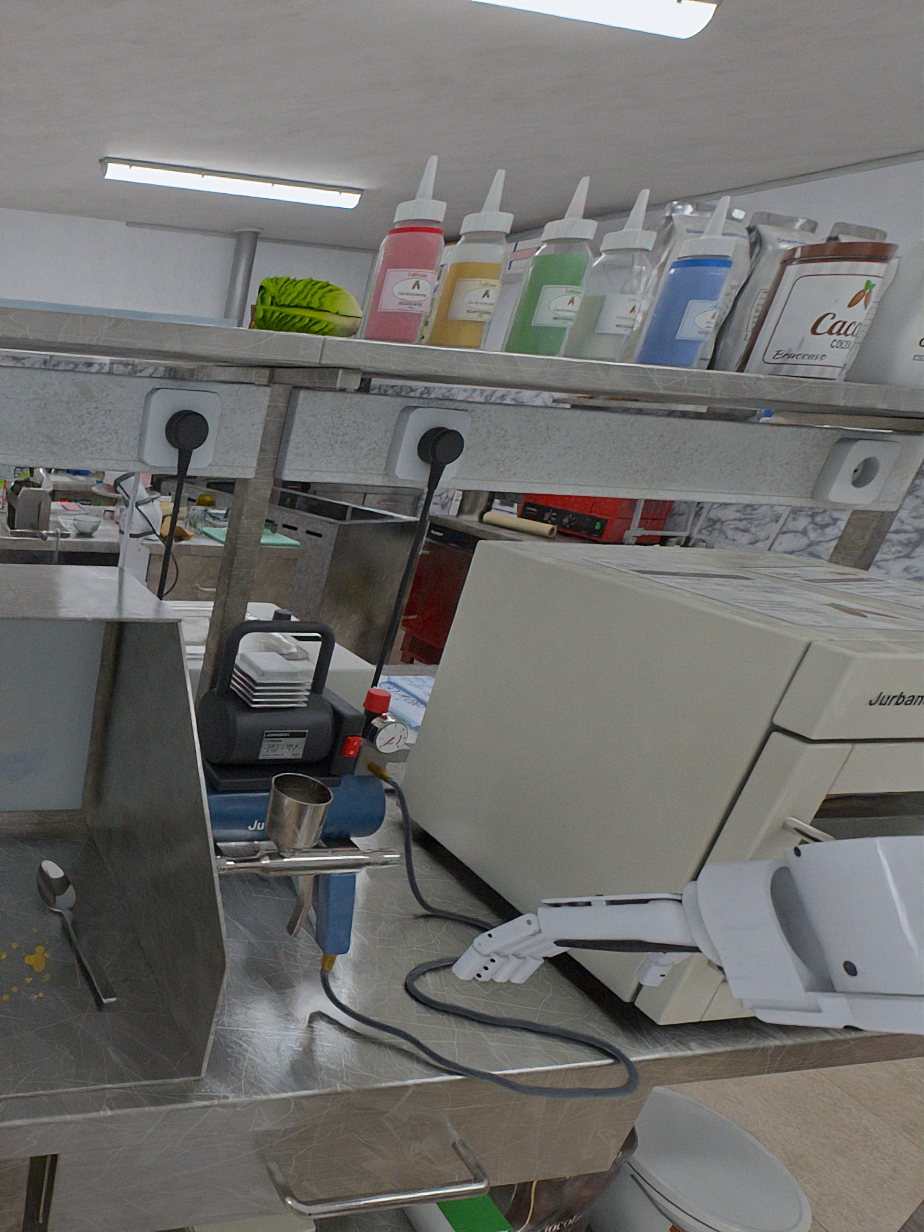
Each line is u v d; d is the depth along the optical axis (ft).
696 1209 3.233
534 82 6.889
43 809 2.824
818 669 1.746
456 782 2.828
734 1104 5.282
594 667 2.290
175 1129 1.843
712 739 1.966
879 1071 5.648
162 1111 1.811
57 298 14.640
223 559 2.912
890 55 5.927
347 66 6.842
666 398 2.965
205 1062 1.865
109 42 6.710
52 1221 1.951
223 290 15.080
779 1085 5.462
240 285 14.334
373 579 10.966
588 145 8.407
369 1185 2.121
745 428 2.912
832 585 2.382
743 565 2.624
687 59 6.236
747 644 1.889
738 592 2.184
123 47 6.791
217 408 2.486
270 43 6.499
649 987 2.124
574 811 2.350
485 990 2.252
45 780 2.776
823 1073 5.593
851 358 3.074
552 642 2.433
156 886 2.187
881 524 3.263
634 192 10.043
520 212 11.499
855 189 8.409
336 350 2.152
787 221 2.939
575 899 1.665
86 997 2.098
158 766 2.180
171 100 7.982
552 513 10.798
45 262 14.365
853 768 1.823
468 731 2.773
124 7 6.058
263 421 2.594
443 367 2.222
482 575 2.717
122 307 14.895
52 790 2.798
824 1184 4.769
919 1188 4.789
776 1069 2.177
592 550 2.696
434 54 6.479
